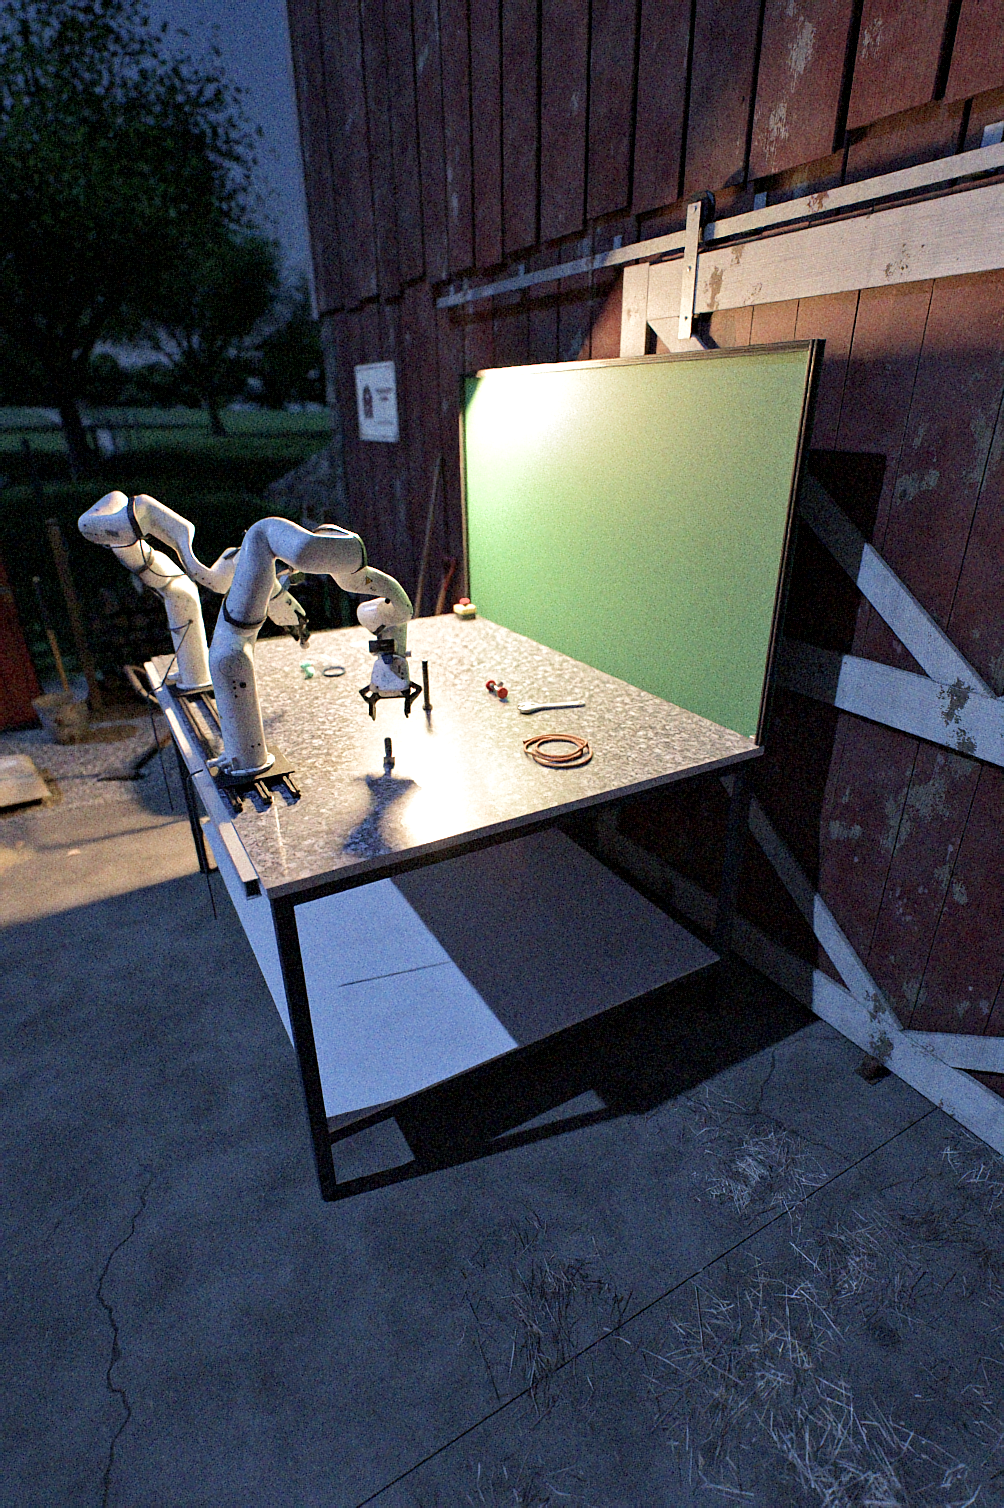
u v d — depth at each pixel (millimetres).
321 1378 1494
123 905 2934
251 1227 1772
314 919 2461
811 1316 1588
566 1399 1459
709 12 1959
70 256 13630
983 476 1596
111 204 13652
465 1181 1873
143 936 2759
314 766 1910
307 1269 1684
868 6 1622
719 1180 1869
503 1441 1401
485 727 2133
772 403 1752
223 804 1737
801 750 2172
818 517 1934
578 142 2473
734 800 2078
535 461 2646
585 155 2539
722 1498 1325
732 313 2049
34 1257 1714
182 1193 1851
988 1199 1818
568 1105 2074
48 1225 1781
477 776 1849
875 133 1689
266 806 1719
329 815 1678
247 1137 1992
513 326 3049
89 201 13918
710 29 1967
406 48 3239
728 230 1996
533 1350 1534
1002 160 1438
